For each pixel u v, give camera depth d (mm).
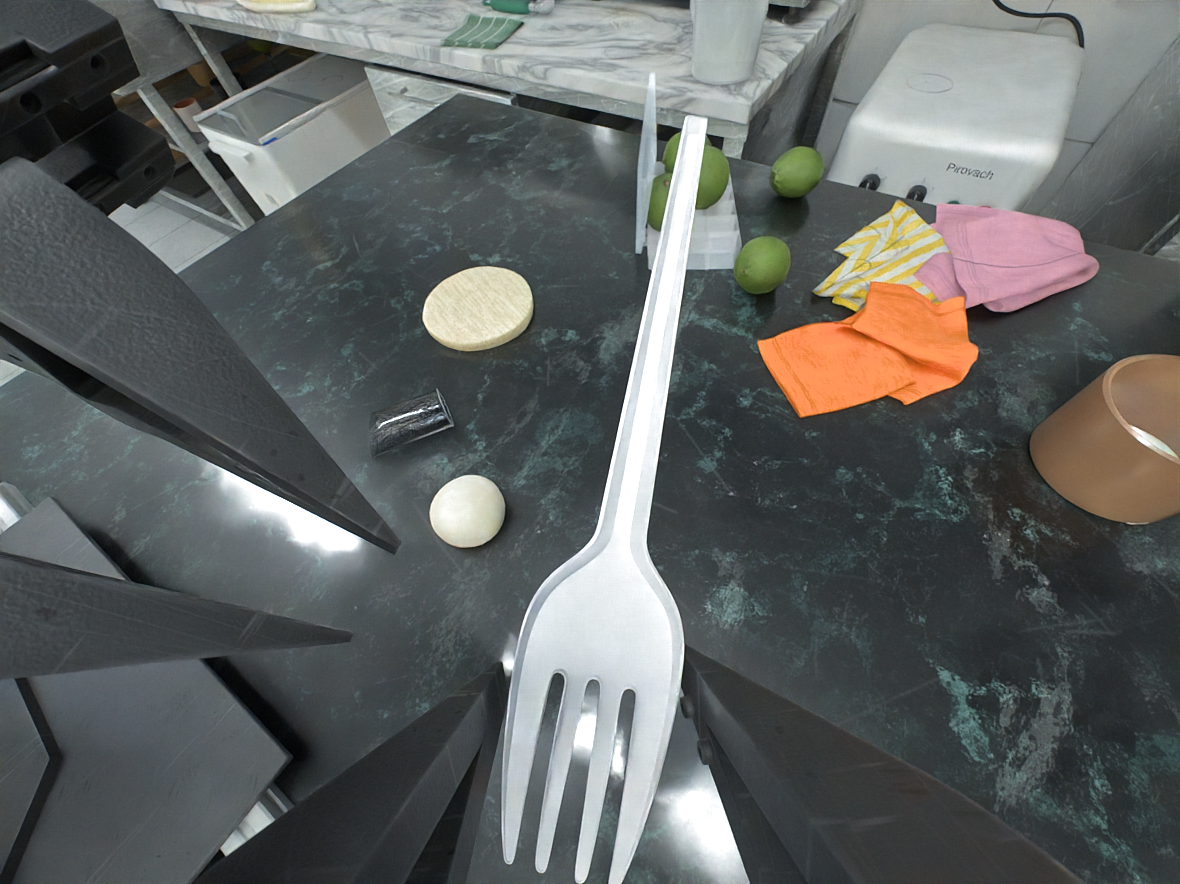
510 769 100
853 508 412
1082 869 282
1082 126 1089
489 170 762
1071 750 312
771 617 370
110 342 67
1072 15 976
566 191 712
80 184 98
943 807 52
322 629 81
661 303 140
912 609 365
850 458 438
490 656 371
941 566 380
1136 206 753
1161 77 908
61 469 504
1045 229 571
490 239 662
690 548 404
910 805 53
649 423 128
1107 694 326
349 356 561
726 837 302
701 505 425
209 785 308
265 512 456
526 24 1021
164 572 431
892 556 387
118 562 440
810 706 336
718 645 362
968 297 500
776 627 366
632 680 100
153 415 90
